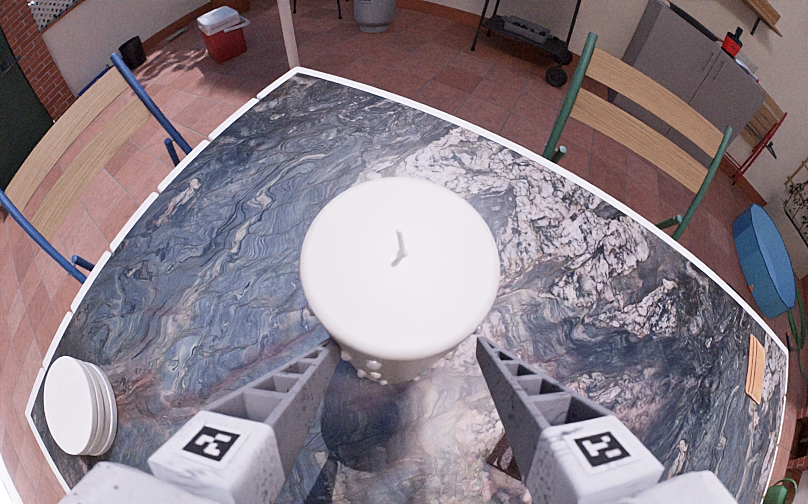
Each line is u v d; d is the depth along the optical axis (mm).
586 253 296
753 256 1026
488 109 1510
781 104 737
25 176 312
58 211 400
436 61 1726
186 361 232
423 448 213
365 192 133
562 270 286
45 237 378
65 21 1028
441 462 207
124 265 271
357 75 1617
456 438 217
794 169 897
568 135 1466
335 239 122
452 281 115
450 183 329
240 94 1544
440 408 228
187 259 278
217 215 303
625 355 245
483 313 111
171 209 306
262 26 2041
